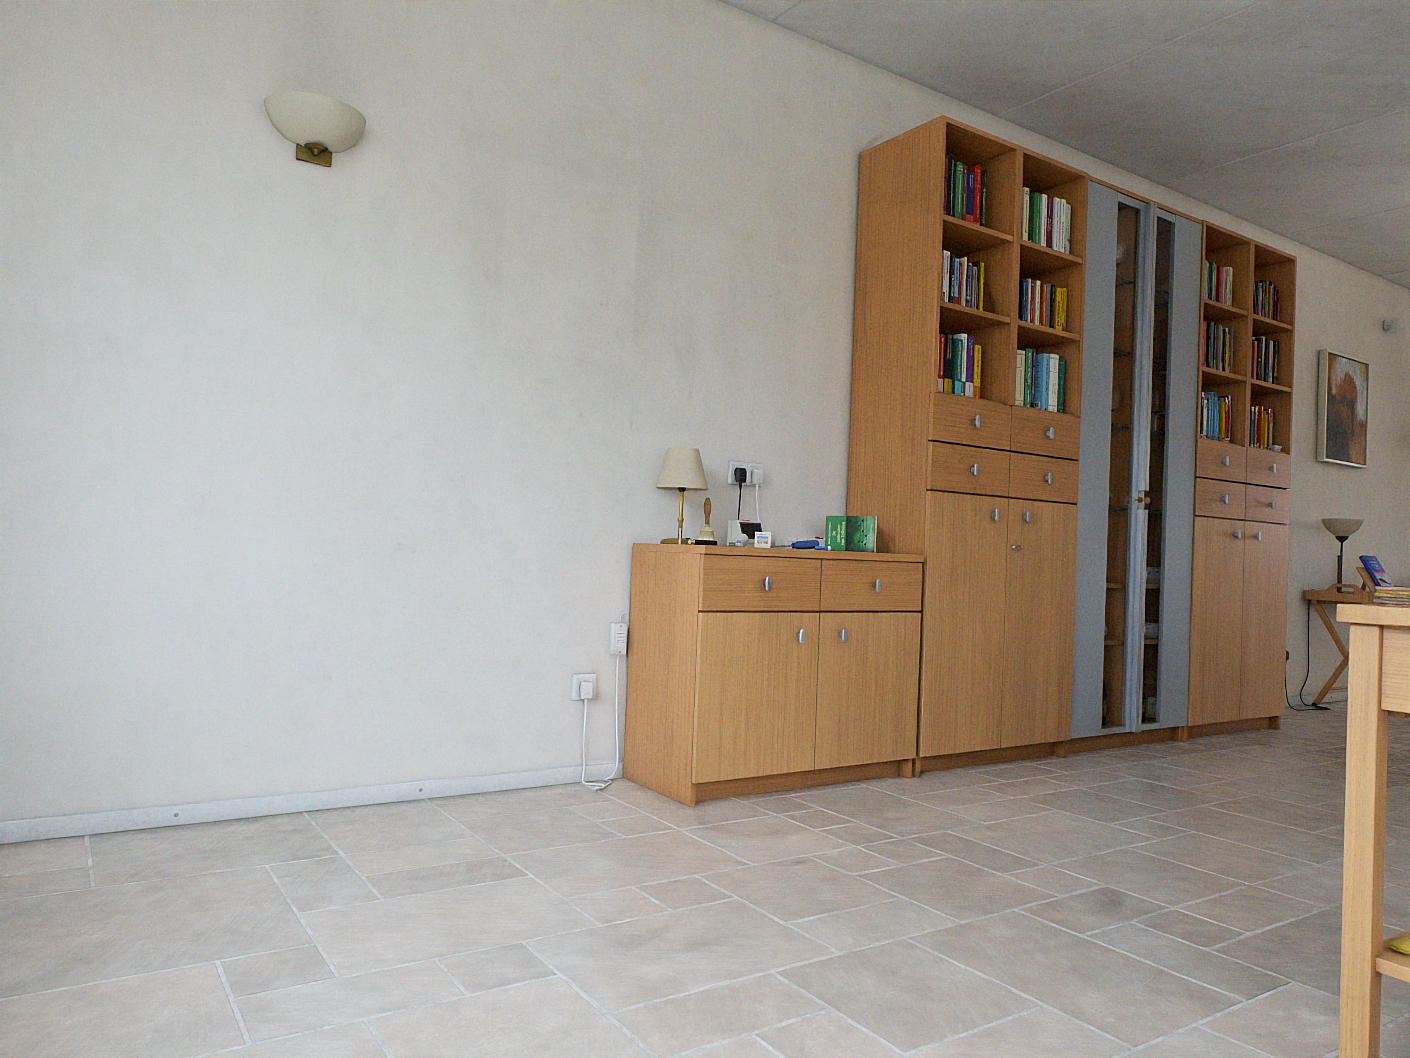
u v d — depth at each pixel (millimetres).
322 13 2670
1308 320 5696
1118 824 2851
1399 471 6370
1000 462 3567
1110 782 3410
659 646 3029
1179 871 2428
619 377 3183
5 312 2284
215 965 1685
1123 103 4024
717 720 2881
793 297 3581
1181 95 3936
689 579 2905
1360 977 1433
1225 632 4415
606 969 1730
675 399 3302
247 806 2564
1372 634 1440
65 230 2348
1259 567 4575
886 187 3610
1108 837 2709
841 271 3708
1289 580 5588
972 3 3348
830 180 3676
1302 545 5669
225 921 1876
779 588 3006
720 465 3405
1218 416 4463
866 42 3628
